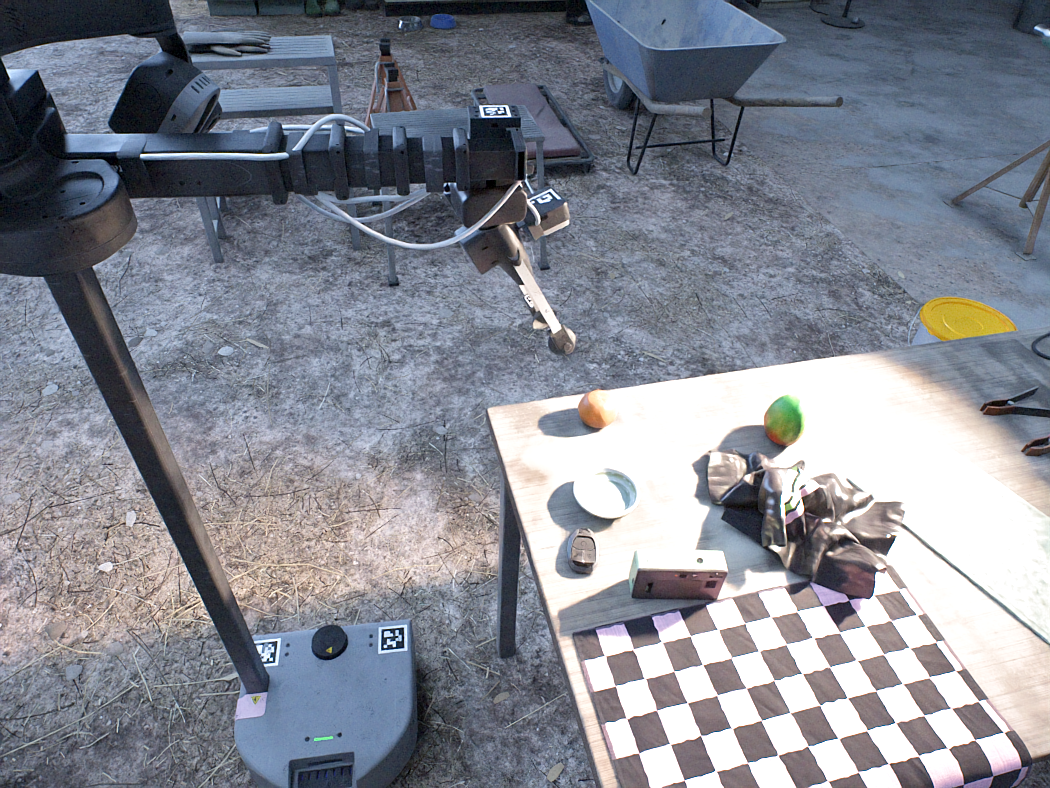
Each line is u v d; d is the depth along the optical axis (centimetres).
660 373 244.2
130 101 72.2
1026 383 129.3
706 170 360.4
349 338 251.2
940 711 84.4
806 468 112.0
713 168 362.4
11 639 166.0
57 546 184.6
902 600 95.2
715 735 81.3
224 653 165.4
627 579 95.9
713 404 121.9
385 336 252.9
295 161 67.2
